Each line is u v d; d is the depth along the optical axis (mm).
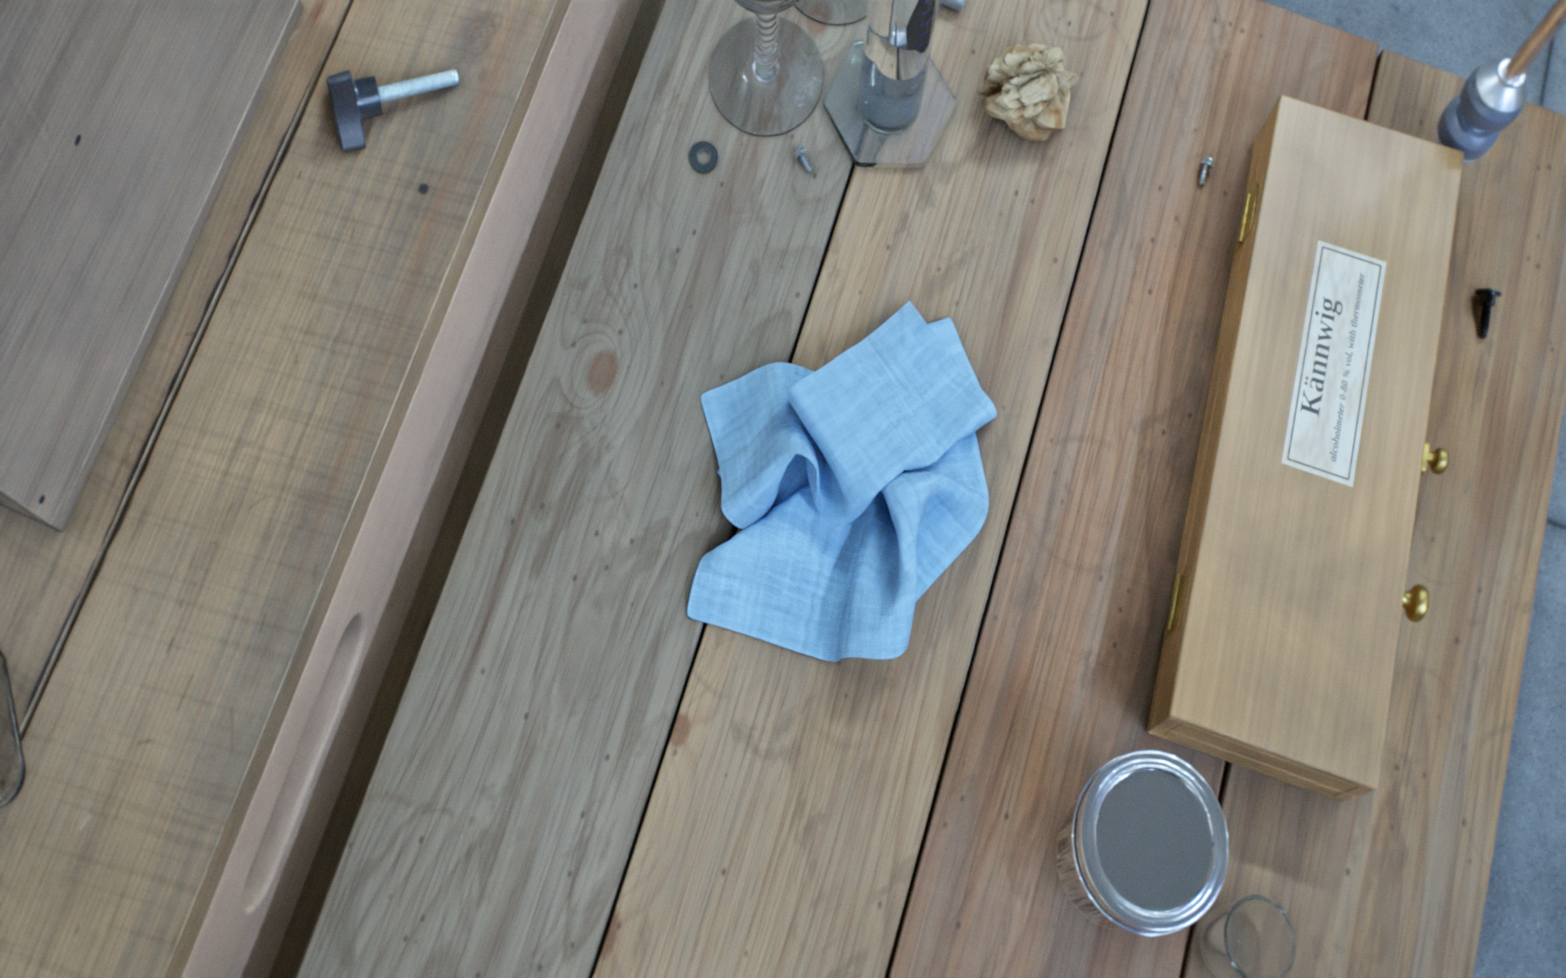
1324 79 887
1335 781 733
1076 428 822
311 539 736
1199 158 871
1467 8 1835
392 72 811
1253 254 802
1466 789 768
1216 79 886
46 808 697
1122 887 669
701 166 864
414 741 770
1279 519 760
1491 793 768
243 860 731
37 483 701
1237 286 819
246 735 708
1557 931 1523
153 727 709
